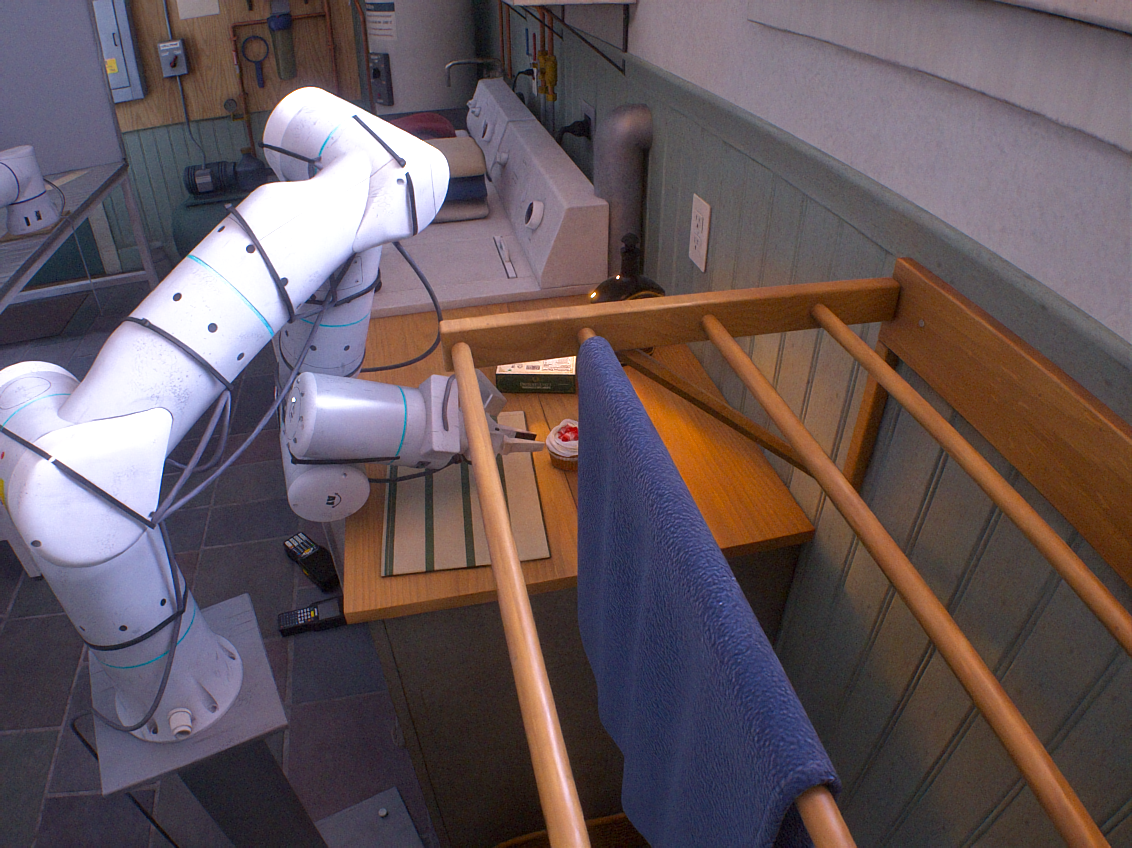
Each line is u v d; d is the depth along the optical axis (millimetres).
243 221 583
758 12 834
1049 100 449
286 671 1781
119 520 543
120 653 669
